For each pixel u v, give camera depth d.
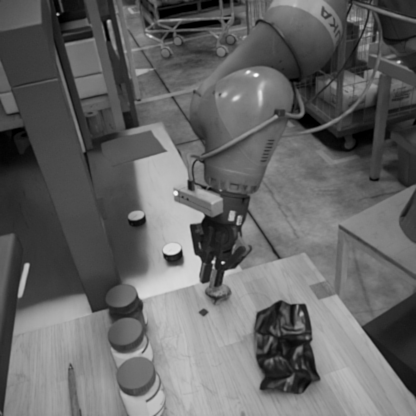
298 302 0.863
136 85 4.015
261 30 0.788
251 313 0.855
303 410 0.695
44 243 1.298
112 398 0.748
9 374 0.808
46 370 0.806
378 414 0.677
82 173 0.798
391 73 2.318
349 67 3.632
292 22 0.760
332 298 0.862
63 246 1.277
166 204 1.383
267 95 0.711
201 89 0.790
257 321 0.788
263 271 0.939
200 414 0.708
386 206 1.325
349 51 3.557
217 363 0.778
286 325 0.809
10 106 1.742
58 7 2.727
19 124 1.733
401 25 0.890
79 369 0.800
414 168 2.493
